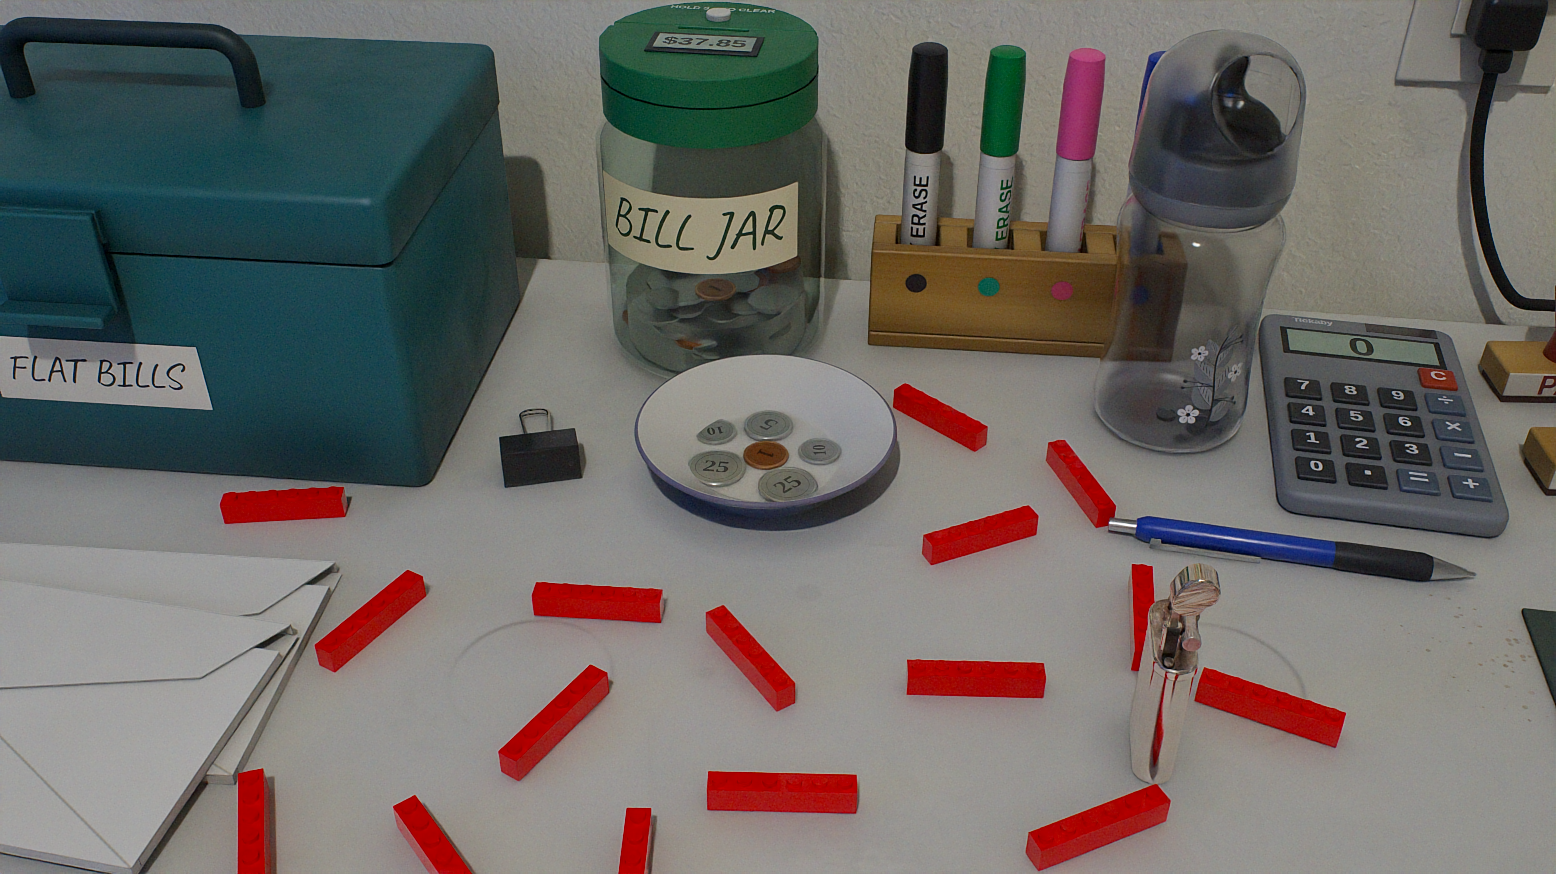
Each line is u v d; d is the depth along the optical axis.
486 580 0.554
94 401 0.591
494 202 0.670
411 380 0.573
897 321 0.685
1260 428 0.639
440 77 0.619
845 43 0.705
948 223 0.687
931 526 0.582
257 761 0.479
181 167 0.545
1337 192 0.714
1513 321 0.741
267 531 0.578
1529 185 0.699
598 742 0.487
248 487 0.602
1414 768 0.478
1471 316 0.742
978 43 0.696
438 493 0.599
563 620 0.536
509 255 0.700
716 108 0.588
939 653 0.522
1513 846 0.452
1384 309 0.747
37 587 0.531
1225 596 0.548
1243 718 0.496
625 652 0.522
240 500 0.579
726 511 0.583
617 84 0.600
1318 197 0.717
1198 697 0.500
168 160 0.550
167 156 0.553
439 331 0.602
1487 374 0.665
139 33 0.578
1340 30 0.669
